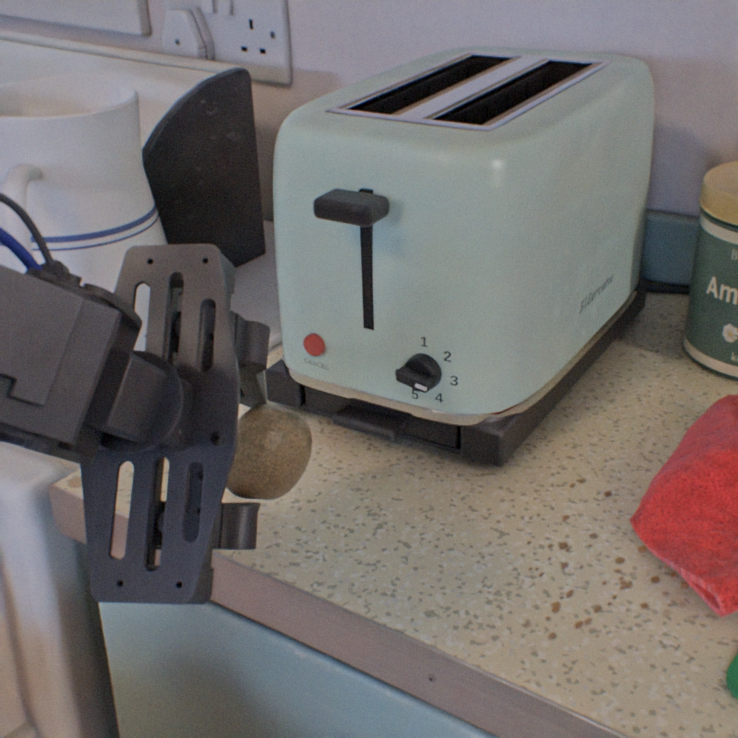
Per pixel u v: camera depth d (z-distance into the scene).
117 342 0.382
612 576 0.538
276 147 0.623
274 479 0.519
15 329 0.313
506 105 0.682
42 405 0.318
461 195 0.557
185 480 0.427
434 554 0.557
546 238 0.593
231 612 0.578
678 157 0.837
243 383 0.509
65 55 0.979
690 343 0.744
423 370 0.599
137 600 0.420
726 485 0.559
